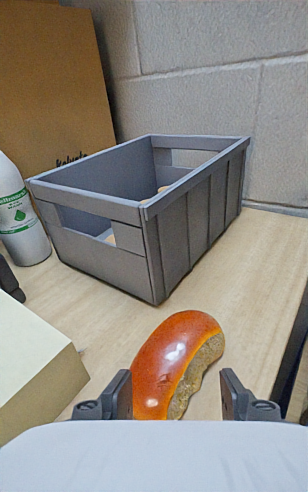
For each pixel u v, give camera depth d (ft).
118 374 0.455
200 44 1.331
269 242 1.295
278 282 1.055
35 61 1.275
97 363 0.837
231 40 1.245
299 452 0.193
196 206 1.027
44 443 0.219
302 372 1.630
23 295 1.093
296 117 1.256
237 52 1.257
